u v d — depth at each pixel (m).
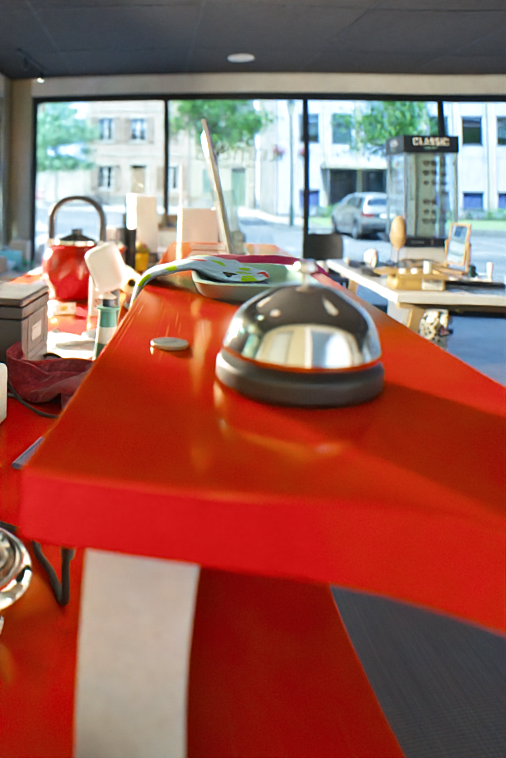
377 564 0.136
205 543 0.154
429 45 3.913
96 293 1.267
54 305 1.288
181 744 0.180
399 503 0.137
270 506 0.148
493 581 0.127
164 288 0.551
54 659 0.271
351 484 0.149
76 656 0.273
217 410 0.223
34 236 6.318
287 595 0.314
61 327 1.158
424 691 1.079
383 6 3.212
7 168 6.326
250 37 4.260
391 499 0.139
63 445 0.194
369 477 0.152
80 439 0.199
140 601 0.188
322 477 0.156
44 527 0.172
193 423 0.210
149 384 0.261
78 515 0.169
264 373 0.230
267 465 0.168
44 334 0.870
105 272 1.011
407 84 4.921
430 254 4.175
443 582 0.131
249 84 5.509
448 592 0.130
